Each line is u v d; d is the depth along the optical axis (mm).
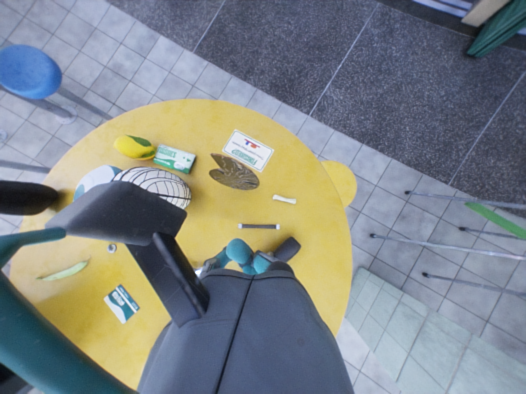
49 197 293
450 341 512
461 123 1045
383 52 1113
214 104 321
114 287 294
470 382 454
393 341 630
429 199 1007
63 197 315
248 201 299
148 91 1160
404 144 1047
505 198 992
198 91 1145
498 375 429
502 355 436
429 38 1107
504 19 976
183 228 299
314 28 1152
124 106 1156
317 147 1069
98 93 1173
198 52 1173
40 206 286
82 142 324
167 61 1176
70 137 1149
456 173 1016
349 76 1108
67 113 1142
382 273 977
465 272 961
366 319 766
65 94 798
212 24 1189
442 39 1102
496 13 1054
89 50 1206
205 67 1160
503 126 1033
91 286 296
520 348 920
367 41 1125
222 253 138
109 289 294
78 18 1231
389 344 637
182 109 323
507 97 1048
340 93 1099
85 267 300
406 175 1027
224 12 1194
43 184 298
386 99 1081
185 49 1180
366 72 1105
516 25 931
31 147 1151
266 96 1120
